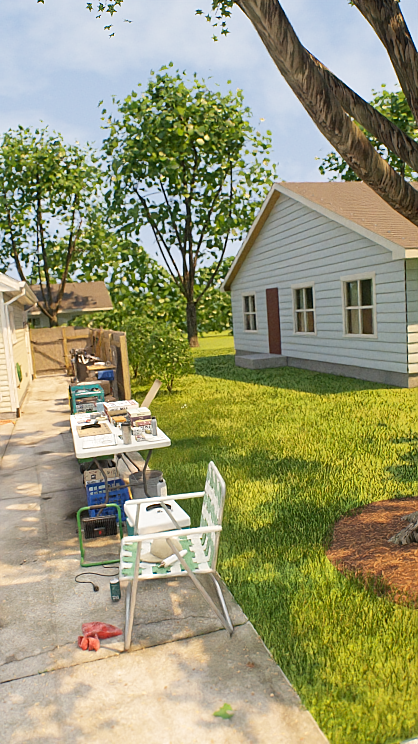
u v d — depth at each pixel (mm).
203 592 2833
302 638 2815
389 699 2326
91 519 3943
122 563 2953
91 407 7574
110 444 4323
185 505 4820
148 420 4948
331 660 2611
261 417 8468
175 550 2787
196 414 9202
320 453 6331
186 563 2814
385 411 8324
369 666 2561
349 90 3764
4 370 10079
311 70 2739
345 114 2866
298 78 2747
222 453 6607
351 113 3774
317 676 2481
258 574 3495
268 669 2614
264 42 2720
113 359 10872
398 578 3344
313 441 6748
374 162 2989
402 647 2710
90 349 17969
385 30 3434
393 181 3070
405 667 2515
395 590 3205
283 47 2678
